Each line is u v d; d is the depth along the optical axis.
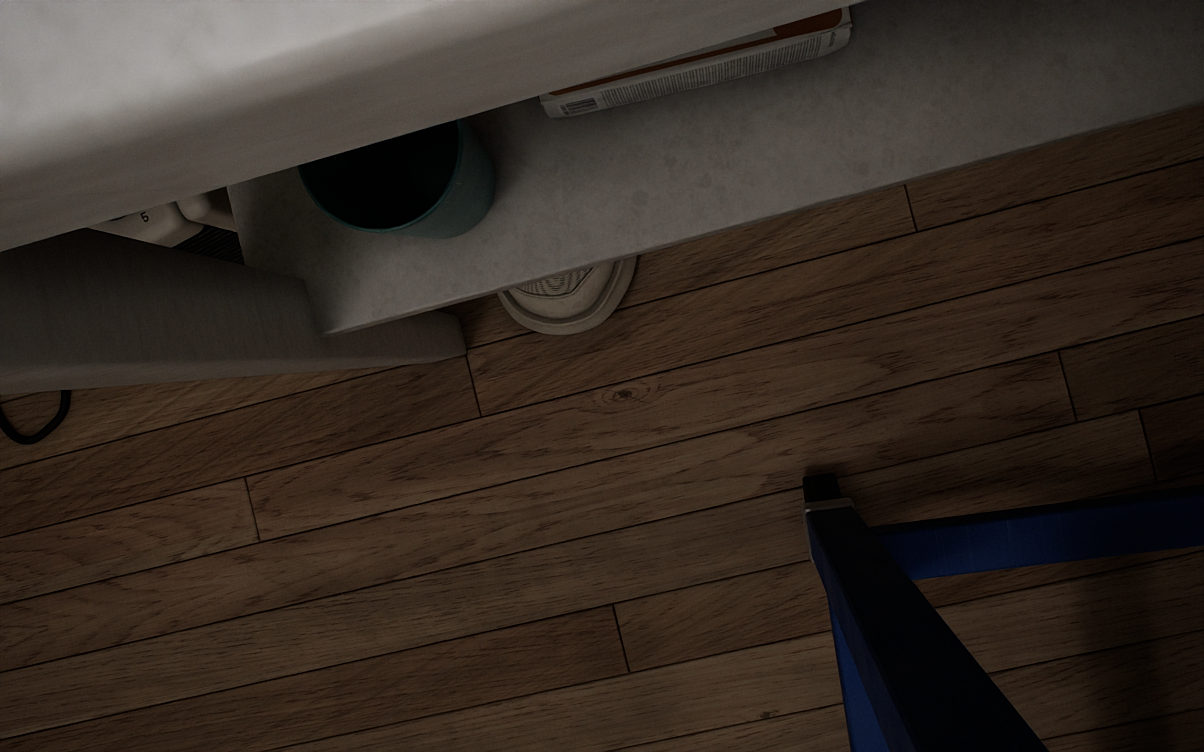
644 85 0.505
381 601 0.896
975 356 0.832
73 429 0.934
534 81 0.081
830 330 0.847
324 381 0.903
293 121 0.077
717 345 0.859
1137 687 0.815
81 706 0.933
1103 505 0.625
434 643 0.892
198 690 0.918
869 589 0.496
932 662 0.373
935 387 0.836
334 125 0.080
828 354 0.847
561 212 0.542
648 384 0.866
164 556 0.922
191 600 0.919
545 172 0.543
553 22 0.070
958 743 0.297
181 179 0.084
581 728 0.873
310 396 0.905
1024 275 0.827
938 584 0.835
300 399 0.906
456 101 0.081
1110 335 0.818
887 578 0.513
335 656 0.902
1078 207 0.822
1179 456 0.811
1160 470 0.813
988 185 0.831
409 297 0.553
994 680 0.829
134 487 0.926
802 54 0.509
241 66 0.069
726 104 0.531
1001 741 0.294
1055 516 0.628
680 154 0.534
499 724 0.882
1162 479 0.813
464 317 0.887
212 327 0.443
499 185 0.546
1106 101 0.507
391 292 0.554
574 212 0.541
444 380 0.889
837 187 0.523
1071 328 0.822
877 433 0.842
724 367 0.858
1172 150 0.813
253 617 0.912
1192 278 0.810
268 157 0.084
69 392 0.933
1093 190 0.820
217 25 0.069
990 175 0.831
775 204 0.527
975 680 0.347
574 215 0.541
